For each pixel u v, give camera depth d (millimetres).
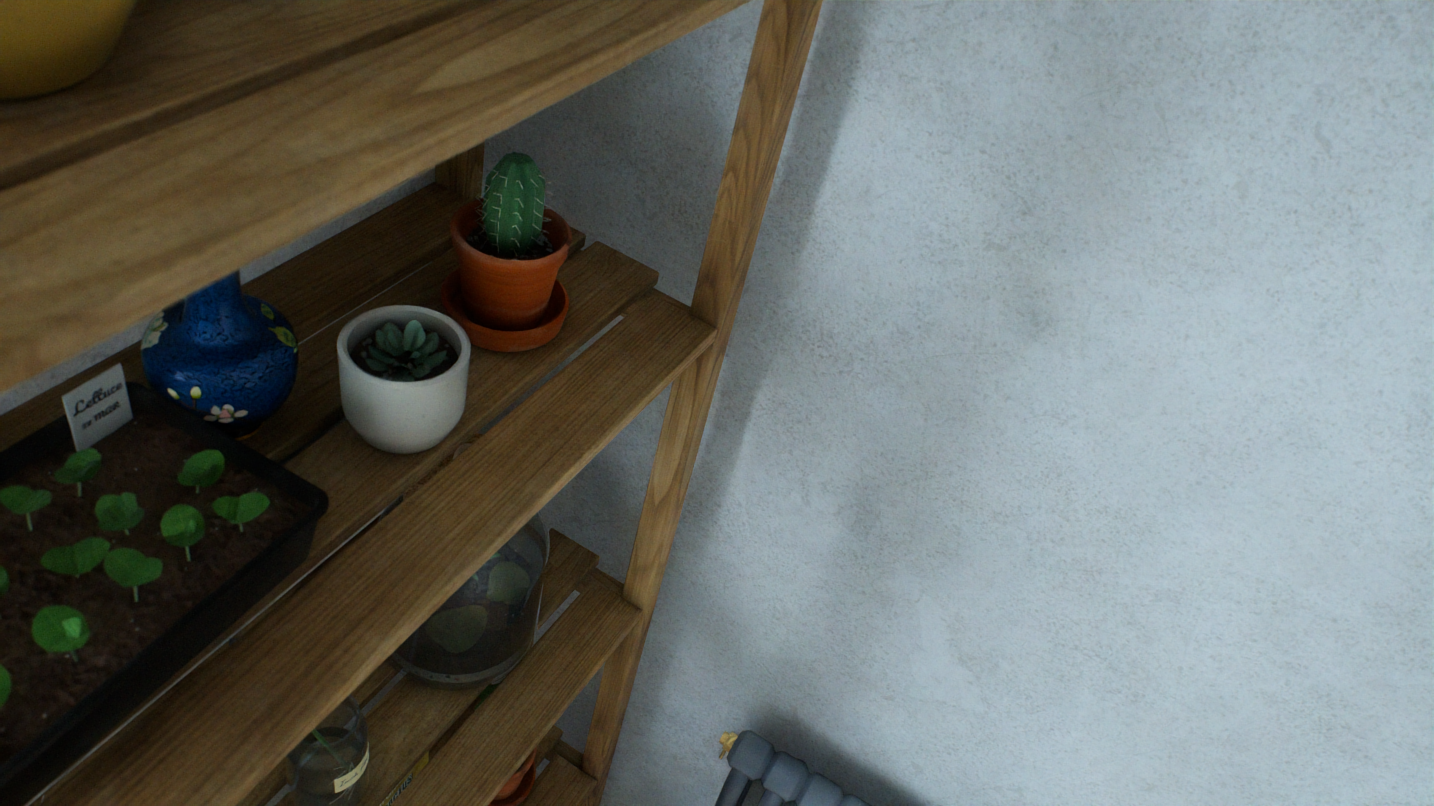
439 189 964
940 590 1066
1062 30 733
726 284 873
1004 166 804
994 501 974
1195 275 777
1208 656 949
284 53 448
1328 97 677
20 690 515
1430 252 695
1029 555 988
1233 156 722
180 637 554
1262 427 813
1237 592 900
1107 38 722
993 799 1194
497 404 781
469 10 533
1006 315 869
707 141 921
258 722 568
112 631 546
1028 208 812
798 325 978
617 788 1601
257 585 602
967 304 881
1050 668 1049
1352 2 644
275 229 369
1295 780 975
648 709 1444
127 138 393
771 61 749
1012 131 787
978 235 844
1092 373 859
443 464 957
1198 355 808
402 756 990
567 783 1408
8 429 673
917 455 990
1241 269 759
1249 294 765
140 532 590
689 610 1284
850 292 931
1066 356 862
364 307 827
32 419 682
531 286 796
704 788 1481
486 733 1024
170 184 367
